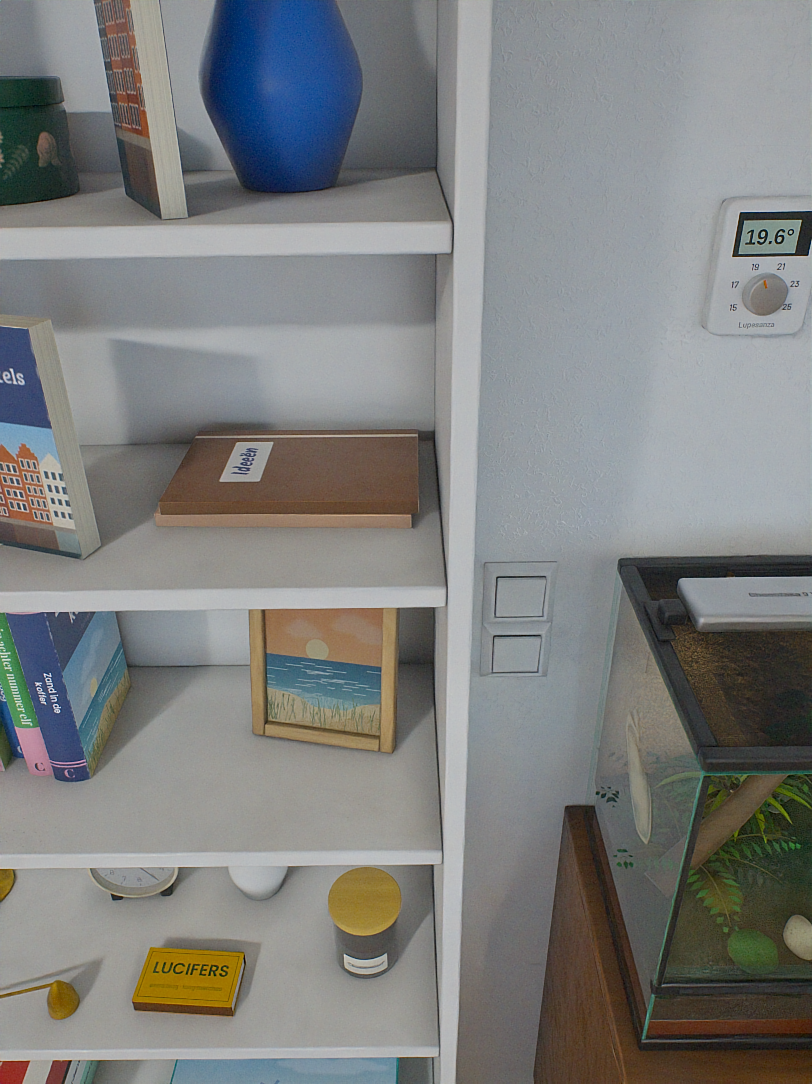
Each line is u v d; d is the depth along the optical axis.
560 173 0.738
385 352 0.794
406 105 0.690
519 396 0.841
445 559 0.639
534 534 0.920
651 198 0.748
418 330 0.783
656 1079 0.824
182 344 0.789
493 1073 1.460
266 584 0.613
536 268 0.778
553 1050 1.240
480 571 0.944
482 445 0.867
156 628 0.954
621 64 0.696
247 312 0.774
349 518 0.680
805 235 0.741
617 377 0.831
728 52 0.692
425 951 0.999
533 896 1.224
